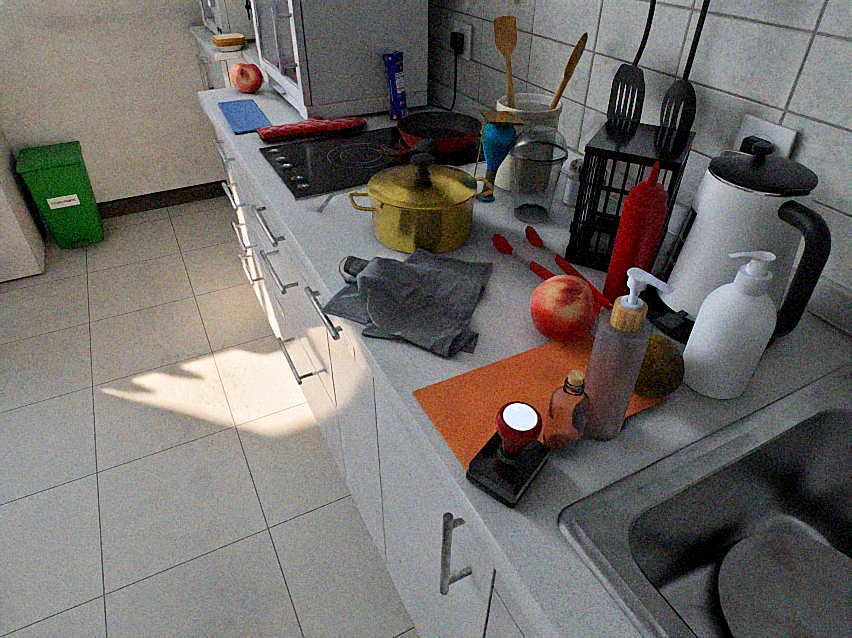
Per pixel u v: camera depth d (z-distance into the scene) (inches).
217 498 60.44
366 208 35.01
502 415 20.15
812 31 27.96
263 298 76.25
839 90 27.56
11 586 52.32
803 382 26.68
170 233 107.99
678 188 35.03
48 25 92.14
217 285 93.60
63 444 66.18
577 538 19.94
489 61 53.34
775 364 27.71
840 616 24.74
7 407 70.89
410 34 55.89
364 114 59.31
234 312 87.55
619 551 19.60
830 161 28.87
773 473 26.03
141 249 103.04
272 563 54.56
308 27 51.18
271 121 57.35
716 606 25.49
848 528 26.89
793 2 28.31
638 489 21.68
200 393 73.23
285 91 60.61
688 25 34.01
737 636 23.65
